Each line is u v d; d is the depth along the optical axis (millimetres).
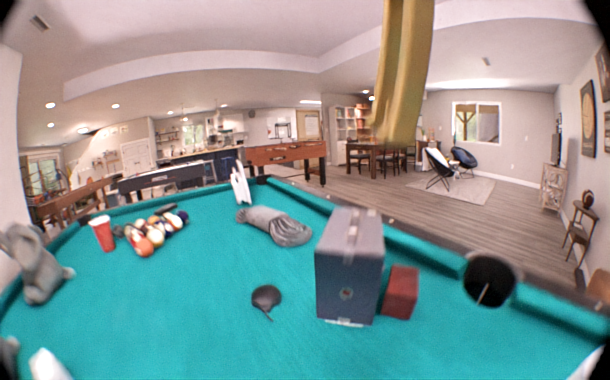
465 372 126
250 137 7789
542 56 661
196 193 1029
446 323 212
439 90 4380
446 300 254
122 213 824
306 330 257
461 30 1066
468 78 2319
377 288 226
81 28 585
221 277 388
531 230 1280
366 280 228
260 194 993
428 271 337
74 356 107
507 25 643
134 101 3116
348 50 2284
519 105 2465
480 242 1434
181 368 178
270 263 435
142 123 4803
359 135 6828
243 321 276
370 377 170
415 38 128
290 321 276
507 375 83
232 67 2308
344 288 243
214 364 195
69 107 1732
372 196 3133
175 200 981
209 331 251
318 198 730
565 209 1074
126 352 171
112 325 210
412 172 4672
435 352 174
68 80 1096
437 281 304
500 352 121
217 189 1090
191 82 3166
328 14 1583
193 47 1884
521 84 2008
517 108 2540
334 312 262
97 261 394
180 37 1558
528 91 2113
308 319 278
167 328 242
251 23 1653
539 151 2240
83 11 445
